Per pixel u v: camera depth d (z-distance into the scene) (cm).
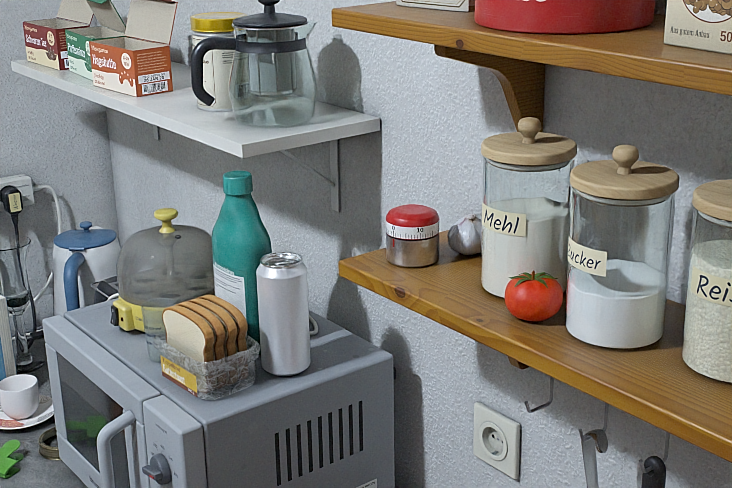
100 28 182.4
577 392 125.4
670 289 110.9
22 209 205.6
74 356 151.8
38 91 208.6
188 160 193.4
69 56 180.0
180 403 133.8
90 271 202.2
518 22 94.3
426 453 153.1
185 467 129.0
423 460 154.1
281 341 137.2
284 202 169.5
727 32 81.6
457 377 143.3
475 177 131.5
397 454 159.2
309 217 164.5
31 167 211.7
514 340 101.9
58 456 170.5
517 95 116.2
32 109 208.8
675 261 109.6
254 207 141.8
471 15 106.1
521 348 101.1
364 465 147.7
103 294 187.4
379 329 155.8
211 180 187.9
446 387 145.7
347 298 160.9
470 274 118.4
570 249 99.9
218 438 130.8
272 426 135.6
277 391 136.1
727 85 77.0
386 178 146.3
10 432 179.4
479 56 111.2
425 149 138.1
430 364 147.5
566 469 129.9
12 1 201.2
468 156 131.7
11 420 181.7
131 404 137.9
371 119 143.1
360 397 143.8
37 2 204.1
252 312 143.0
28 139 209.9
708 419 87.0
